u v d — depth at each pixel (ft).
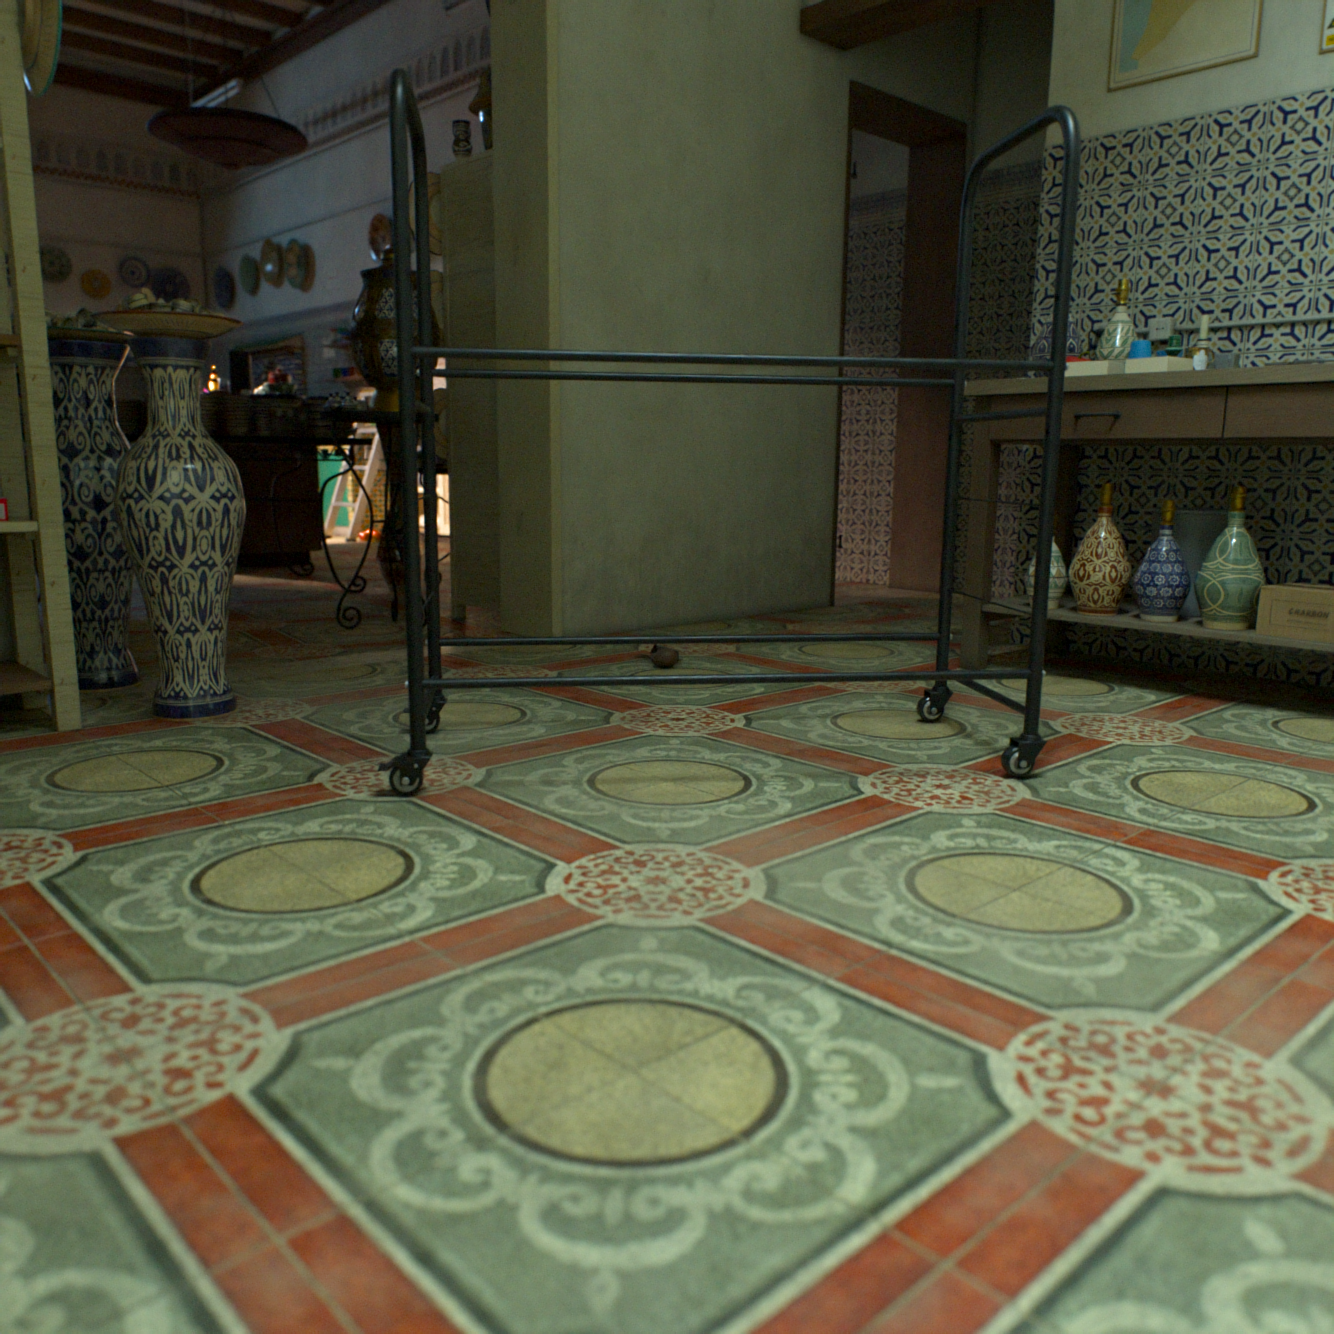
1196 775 7.413
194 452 8.285
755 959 4.600
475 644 8.223
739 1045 3.923
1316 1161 3.301
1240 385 8.981
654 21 12.381
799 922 4.974
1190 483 11.108
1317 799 6.906
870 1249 2.910
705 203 13.270
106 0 29.474
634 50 12.253
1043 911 5.126
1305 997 4.323
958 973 4.494
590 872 5.551
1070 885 5.447
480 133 25.586
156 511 8.152
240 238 35.534
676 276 13.127
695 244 13.256
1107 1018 4.141
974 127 16.624
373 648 12.011
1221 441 9.143
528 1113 3.502
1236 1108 3.568
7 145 7.506
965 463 17.372
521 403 12.483
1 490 8.624
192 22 30.962
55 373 9.131
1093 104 11.393
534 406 12.314
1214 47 10.484
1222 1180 3.208
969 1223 3.014
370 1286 2.763
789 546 15.178
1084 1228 3.000
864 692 9.980
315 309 32.362
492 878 5.459
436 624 8.143
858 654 11.955
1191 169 10.754
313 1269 2.819
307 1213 3.027
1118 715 9.171
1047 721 8.928
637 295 12.772
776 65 13.732
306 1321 2.648
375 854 5.776
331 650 11.859
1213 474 10.939
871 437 18.610
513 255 12.258
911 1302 2.728
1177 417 9.313
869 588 18.268
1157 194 11.014
